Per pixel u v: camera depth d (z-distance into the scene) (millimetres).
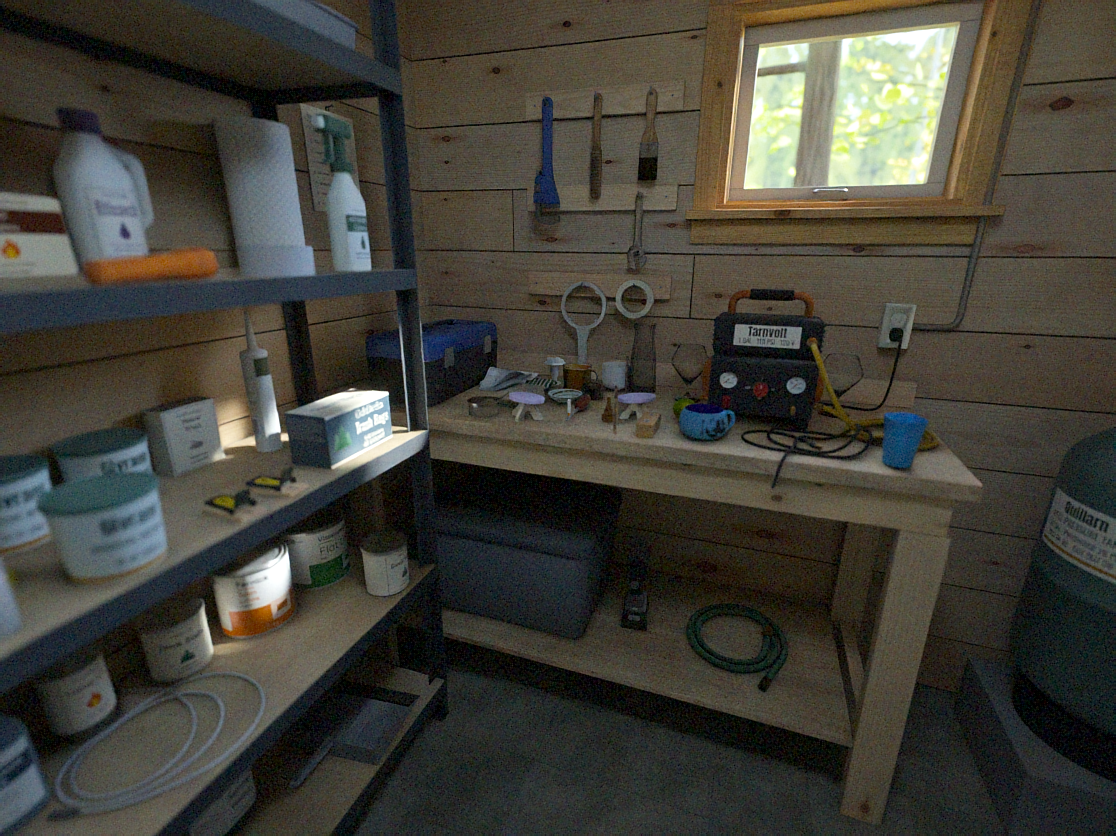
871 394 1511
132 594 716
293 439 1098
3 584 624
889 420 1066
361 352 1611
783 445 1181
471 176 1728
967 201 1324
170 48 951
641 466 1239
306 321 1354
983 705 1457
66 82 893
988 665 1539
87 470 874
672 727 1559
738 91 1533
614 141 1560
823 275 1483
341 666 1123
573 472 1302
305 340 1372
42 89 866
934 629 1662
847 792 1308
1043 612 1254
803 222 1451
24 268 797
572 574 1486
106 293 650
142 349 1041
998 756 1357
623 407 1463
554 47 1541
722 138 1469
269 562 1168
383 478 1777
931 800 1370
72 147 840
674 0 1416
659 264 1616
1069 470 1207
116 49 943
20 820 796
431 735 1526
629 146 1550
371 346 1450
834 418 1388
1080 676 1186
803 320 1275
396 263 1196
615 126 1547
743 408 1306
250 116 1199
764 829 1294
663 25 1439
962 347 1427
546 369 1815
